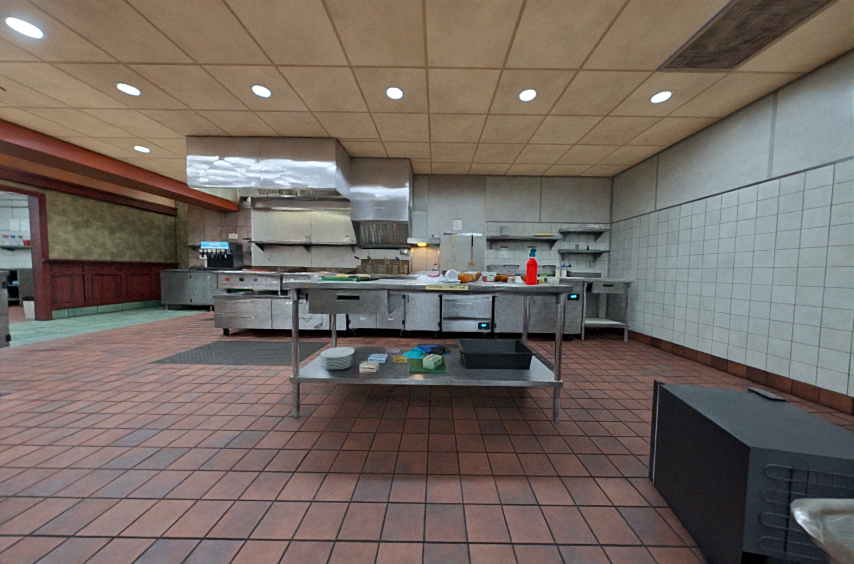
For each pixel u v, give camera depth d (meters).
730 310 2.628
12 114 2.848
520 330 3.673
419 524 1.010
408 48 1.926
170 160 4.012
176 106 2.662
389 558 0.889
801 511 0.157
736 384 2.358
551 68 2.096
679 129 2.943
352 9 1.644
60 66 2.151
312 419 1.705
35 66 2.156
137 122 2.970
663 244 3.415
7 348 3.057
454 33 1.799
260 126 3.014
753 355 2.432
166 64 2.115
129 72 2.206
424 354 2.155
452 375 1.758
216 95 2.484
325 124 2.952
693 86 2.269
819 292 2.020
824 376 1.987
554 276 3.935
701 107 2.552
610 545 0.946
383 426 1.640
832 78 1.970
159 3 1.625
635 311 3.876
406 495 1.139
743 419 0.902
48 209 4.641
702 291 2.906
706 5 1.586
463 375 1.761
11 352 2.919
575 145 3.347
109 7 1.655
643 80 2.210
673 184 3.284
